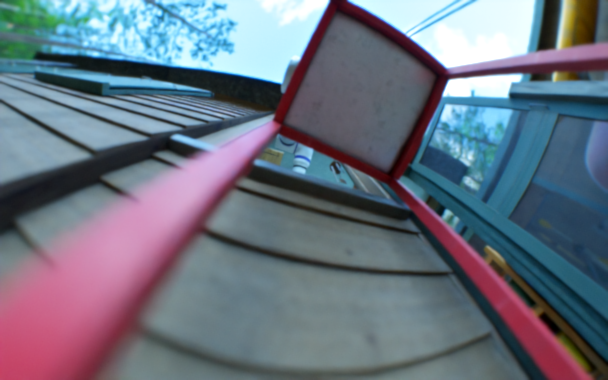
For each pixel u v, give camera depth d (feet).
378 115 1.584
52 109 0.715
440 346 0.367
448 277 0.802
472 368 0.269
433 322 0.481
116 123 0.966
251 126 3.182
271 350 0.335
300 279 0.635
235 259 0.630
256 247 0.712
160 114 1.560
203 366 0.252
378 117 1.591
